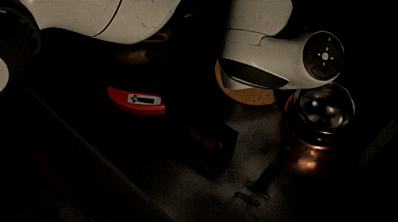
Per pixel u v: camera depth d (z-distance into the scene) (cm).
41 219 90.7
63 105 94.2
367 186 87.8
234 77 68.5
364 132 93.7
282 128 93.5
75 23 47.5
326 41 61.5
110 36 50.6
